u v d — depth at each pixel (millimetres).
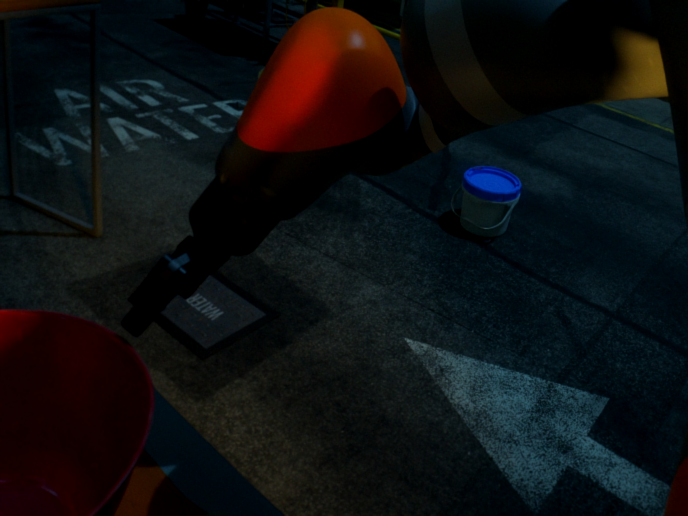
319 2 7386
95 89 1956
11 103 2087
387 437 1640
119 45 4160
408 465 1570
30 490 463
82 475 477
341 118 480
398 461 1574
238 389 1663
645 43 386
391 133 526
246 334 1874
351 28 485
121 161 2680
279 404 1652
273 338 1893
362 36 486
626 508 1594
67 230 2114
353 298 2190
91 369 496
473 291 2414
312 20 493
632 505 1608
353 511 1403
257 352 1817
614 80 397
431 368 1941
